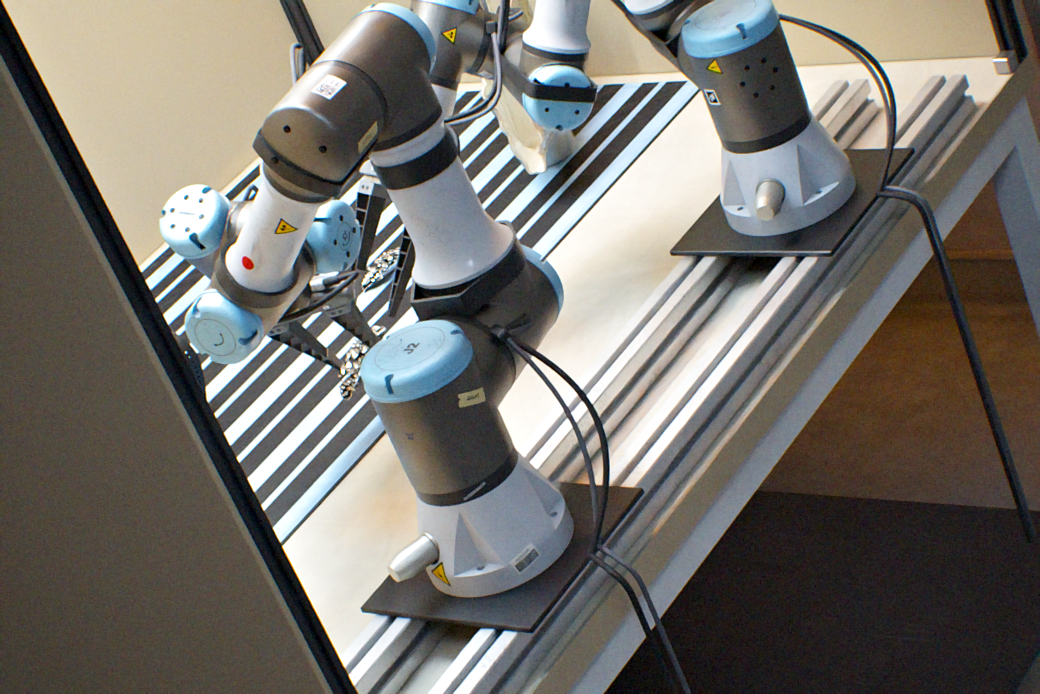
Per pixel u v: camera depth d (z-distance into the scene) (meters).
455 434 1.987
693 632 3.028
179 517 1.762
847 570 3.022
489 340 2.025
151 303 1.657
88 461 1.781
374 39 1.961
